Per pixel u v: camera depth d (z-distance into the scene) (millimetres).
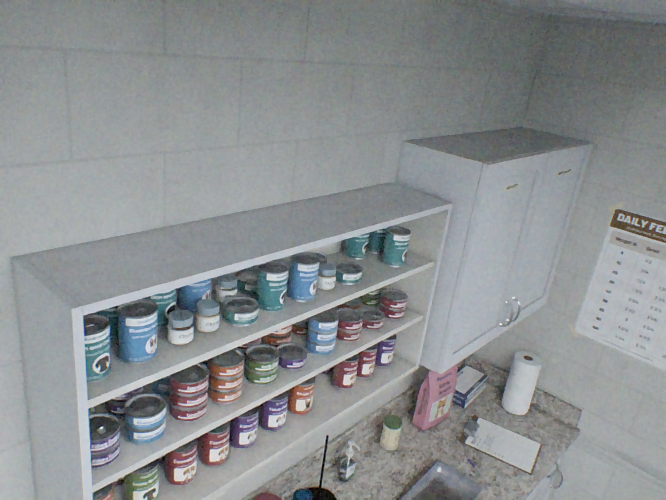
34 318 1049
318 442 2166
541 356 2709
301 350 1557
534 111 2486
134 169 1194
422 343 1955
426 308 1898
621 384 2481
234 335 1275
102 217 1178
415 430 2493
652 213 2257
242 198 1447
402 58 1735
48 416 1113
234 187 1414
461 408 2680
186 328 1245
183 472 1353
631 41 2183
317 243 1331
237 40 1273
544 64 2417
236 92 1319
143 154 1197
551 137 2334
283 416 1580
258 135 1414
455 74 1987
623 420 2509
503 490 2225
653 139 2201
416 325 1942
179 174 1281
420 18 1733
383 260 1763
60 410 1057
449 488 2197
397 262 1743
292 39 1389
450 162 1772
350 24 1519
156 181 1243
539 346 2705
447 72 1945
